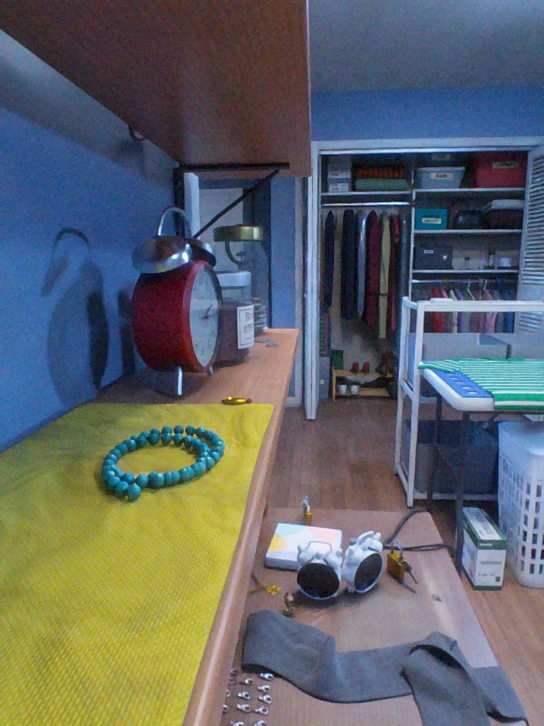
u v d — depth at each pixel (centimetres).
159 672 12.1
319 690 49.6
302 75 34.4
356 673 52.0
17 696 11.4
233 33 27.9
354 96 350.9
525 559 170.7
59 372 36.7
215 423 31.7
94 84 35.4
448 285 449.1
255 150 57.1
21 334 31.8
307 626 59.3
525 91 339.5
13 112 30.5
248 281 51.6
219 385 42.8
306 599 64.6
